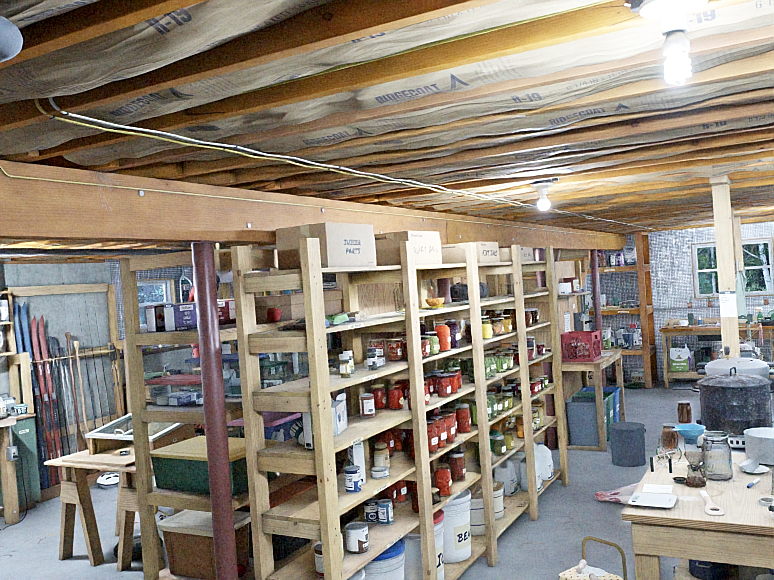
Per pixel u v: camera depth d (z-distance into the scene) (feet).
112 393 25.720
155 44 4.330
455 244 15.688
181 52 4.468
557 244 25.365
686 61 4.145
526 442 17.231
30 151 6.788
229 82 5.363
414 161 9.667
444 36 4.771
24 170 7.445
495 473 18.050
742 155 11.345
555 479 20.512
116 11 3.836
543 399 24.440
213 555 10.886
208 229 9.809
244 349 10.103
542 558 14.961
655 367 35.715
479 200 14.658
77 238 8.143
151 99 5.686
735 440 11.717
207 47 4.596
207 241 9.786
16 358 22.076
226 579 9.873
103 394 25.379
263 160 8.391
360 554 10.825
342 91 5.620
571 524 16.823
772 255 34.032
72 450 24.156
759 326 25.446
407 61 5.236
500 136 8.039
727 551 8.659
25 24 3.940
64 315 24.176
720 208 13.685
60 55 4.489
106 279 25.768
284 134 7.036
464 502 14.072
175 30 4.188
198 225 9.644
